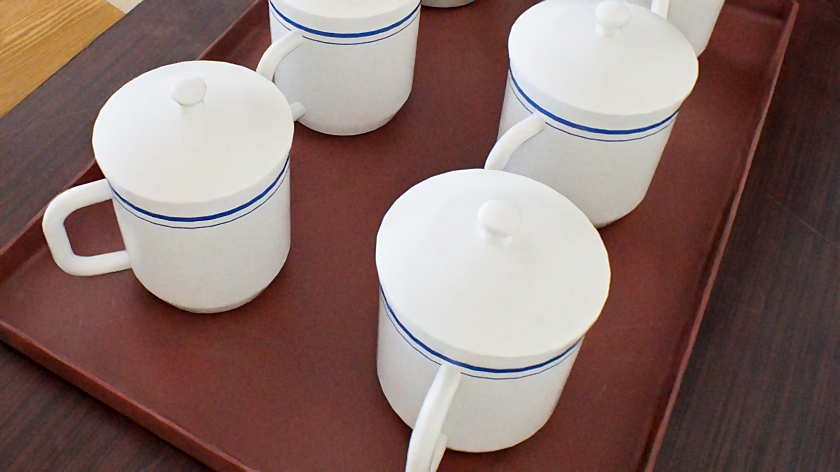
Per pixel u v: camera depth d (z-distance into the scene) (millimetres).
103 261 414
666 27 418
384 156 495
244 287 406
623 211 439
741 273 437
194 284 396
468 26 576
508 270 314
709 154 490
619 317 417
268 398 392
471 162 490
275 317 422
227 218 368
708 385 394
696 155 490
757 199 470
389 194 475
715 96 524
